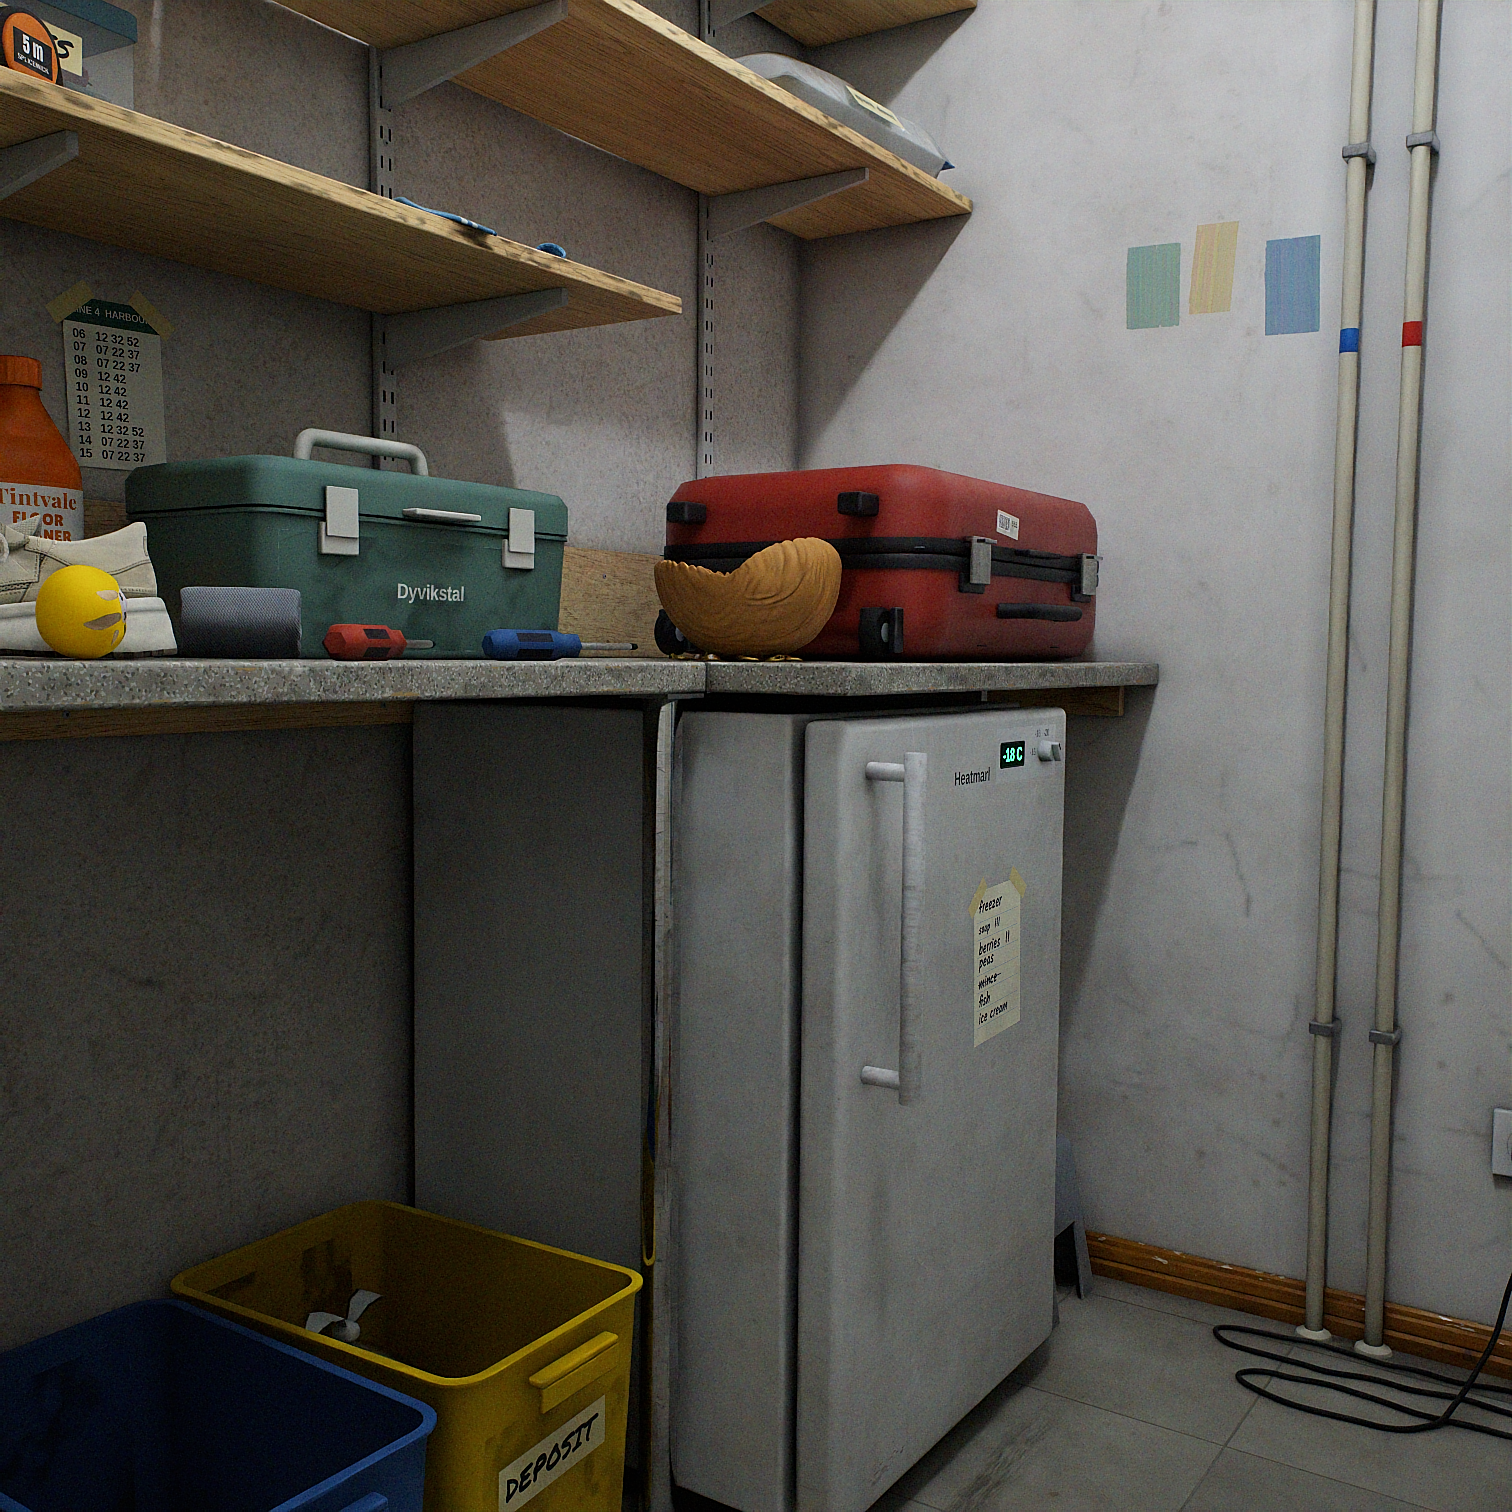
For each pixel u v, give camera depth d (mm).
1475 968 1927
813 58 2391
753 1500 1527
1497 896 1908
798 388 2435
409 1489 1198
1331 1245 2044
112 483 1437
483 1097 1709
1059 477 2200
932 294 2297
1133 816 2164
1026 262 2211
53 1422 1358
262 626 1147
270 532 1240
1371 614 1973
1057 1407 1829
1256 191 2026
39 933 1397
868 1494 1527
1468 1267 1951
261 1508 1351
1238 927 2090
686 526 1809
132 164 1173
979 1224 1723
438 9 1559
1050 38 2174
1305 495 2011
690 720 1520
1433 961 1954
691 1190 1551
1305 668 2022
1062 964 2237
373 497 1321
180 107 1480
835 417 2402
